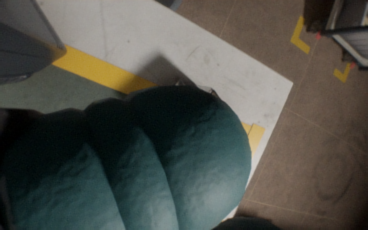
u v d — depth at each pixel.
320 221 1.616
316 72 1.314
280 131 1.303
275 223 1.445
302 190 1.468
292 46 1.221
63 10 0.134
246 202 1.322
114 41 0.147
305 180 1.458
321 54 1.302
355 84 1.457
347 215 1.739
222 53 0.173
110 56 0.148
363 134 1.592
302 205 1.500
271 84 0.193
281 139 1.317
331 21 1.064
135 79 0.155
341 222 1.729
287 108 1.288
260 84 0.189
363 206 1.809
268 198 1.375
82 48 0.142
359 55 1.184
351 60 1.308
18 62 0.084
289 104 1.288
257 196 1.341
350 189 1.672
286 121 1.304
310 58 1.280
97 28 0.142
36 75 0.136
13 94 0.133
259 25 1.131
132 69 0.154
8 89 0.131
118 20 0.145
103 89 0.150
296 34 1.216
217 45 0.170
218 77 0.176
